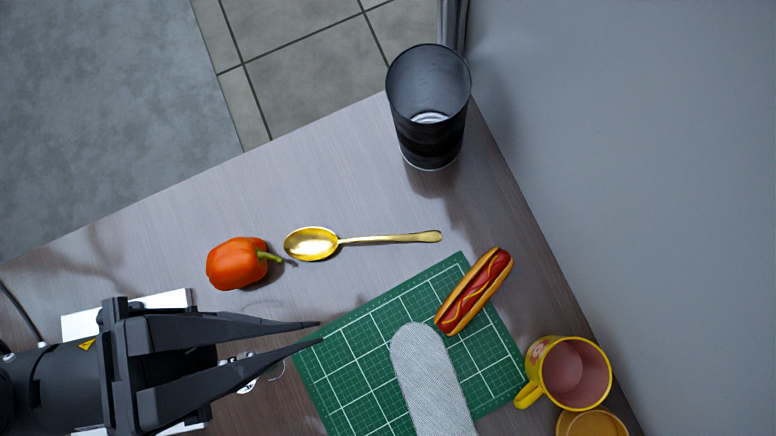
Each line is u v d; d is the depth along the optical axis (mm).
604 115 379
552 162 536
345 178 741
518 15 453
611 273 509
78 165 1582
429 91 679
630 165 373
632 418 646
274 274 724
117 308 256
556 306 681
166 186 1541
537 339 675
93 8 1688
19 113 1637
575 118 431
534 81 485
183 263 739
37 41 1684
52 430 274
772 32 205
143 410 239
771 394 321
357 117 758
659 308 432
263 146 762
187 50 1624
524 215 708
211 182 759
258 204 746
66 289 748
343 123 758
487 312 685
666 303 415
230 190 754
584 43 361
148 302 715
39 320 743
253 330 299
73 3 1699
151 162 1561
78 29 1678
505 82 571
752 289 294
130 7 1675
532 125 546
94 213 1546
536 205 670
